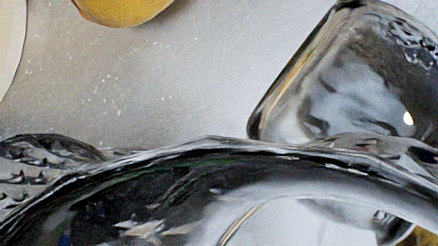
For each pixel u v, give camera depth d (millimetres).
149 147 478
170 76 474
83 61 486
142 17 450
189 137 473
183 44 472
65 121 490
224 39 466
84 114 487
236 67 465
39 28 492
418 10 441
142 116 479
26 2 494
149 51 477
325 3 453
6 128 499
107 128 484
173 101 474
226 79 467
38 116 494
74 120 489
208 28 468
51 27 491
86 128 487
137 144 480
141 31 478
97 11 446
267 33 461
